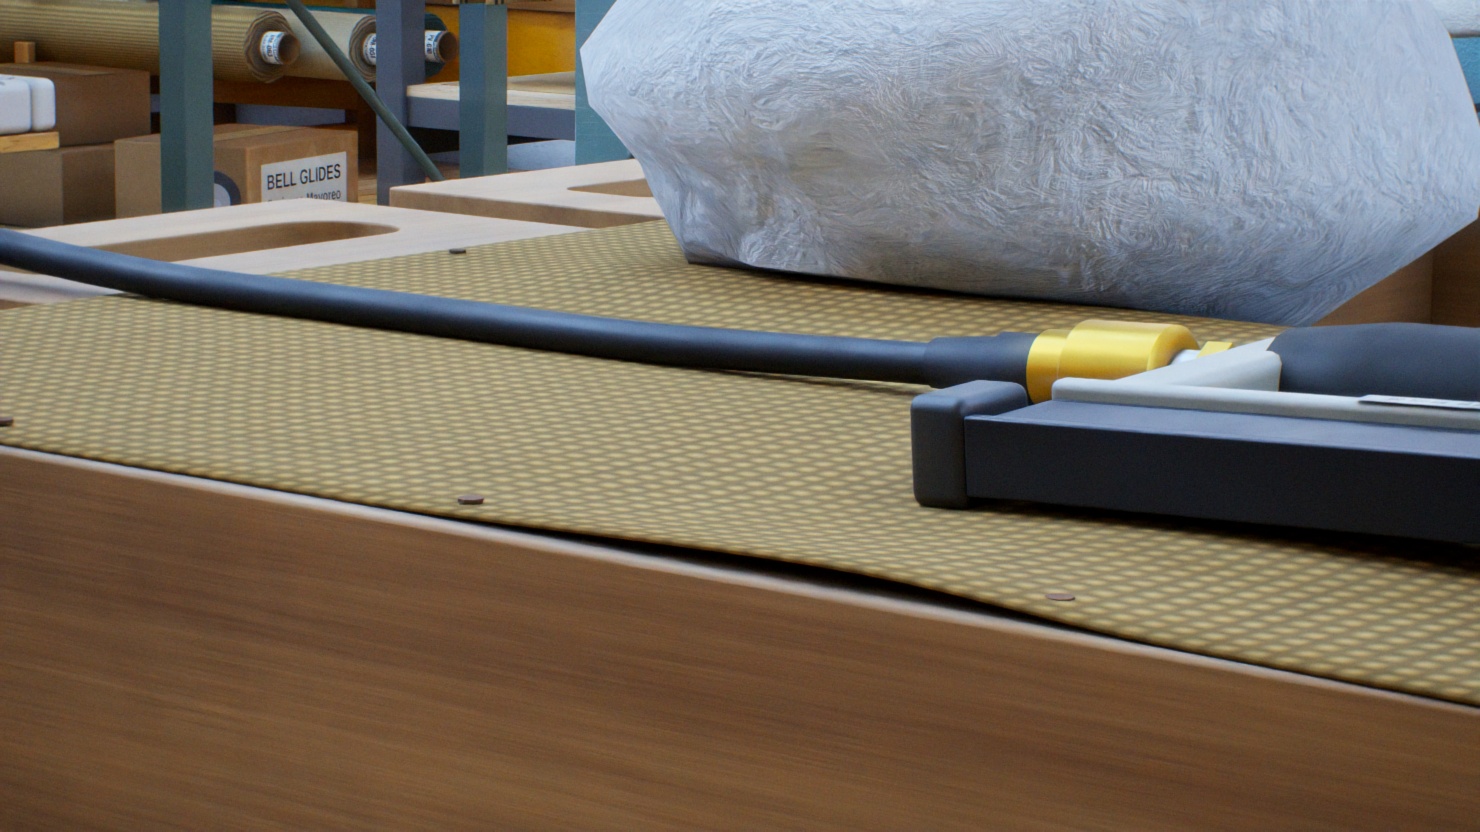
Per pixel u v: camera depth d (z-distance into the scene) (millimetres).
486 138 4796
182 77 4378
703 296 975
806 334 864
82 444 779
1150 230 924
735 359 870
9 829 793
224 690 747
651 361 888
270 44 6860
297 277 1034
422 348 910
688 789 675
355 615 722
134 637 762
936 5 929
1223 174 921
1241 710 601
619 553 682
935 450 725
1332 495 672
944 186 939
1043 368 812
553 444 782
